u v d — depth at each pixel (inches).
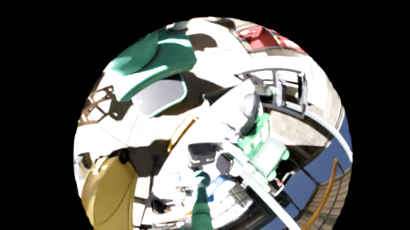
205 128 11.38
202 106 32.76
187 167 14.07
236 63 20.01
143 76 2.25
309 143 35.82
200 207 2.04
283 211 16.46
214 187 20.17
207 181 3.85
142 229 69.92
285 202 58.09
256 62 16.73
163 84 12.57
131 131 19.71
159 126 27.64
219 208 49.13
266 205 74.76
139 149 26.54
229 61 18.42
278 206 19.24
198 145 11.21
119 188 12.10
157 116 24.51
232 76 26.59
